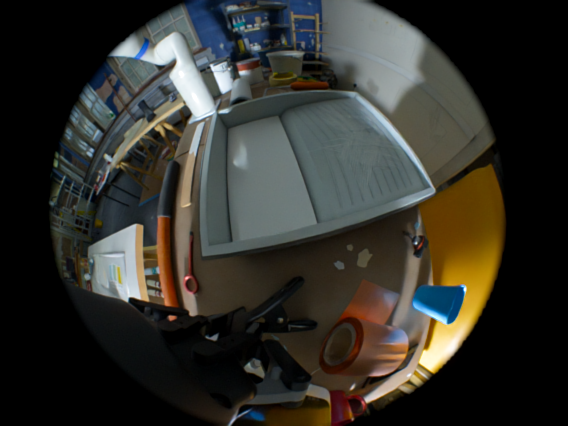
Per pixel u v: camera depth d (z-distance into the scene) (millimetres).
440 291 64
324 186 173
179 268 187
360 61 656
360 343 68
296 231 122
